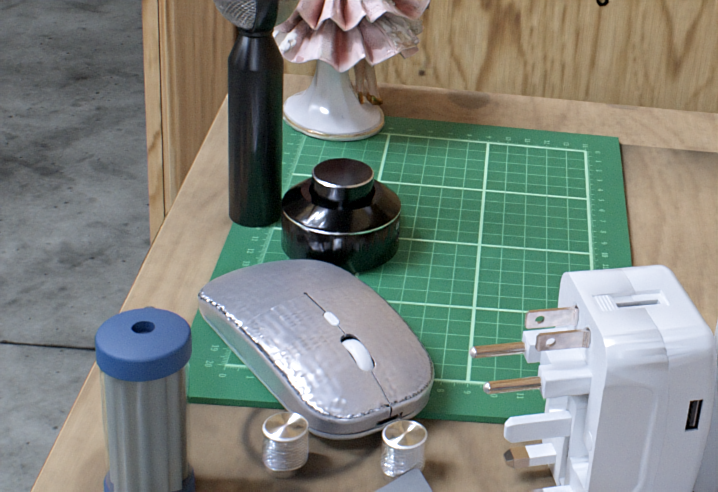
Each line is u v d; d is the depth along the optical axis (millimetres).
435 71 856
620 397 427
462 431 494
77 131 2584
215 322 513
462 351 532
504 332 547
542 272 591
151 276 556
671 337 428
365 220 563
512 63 857
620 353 420
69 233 2272
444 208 629
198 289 552
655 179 688
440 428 494
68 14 3055
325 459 471
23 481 1749
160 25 1027
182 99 856
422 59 852
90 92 2733
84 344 2015
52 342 2009
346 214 561
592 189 663
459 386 512
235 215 592
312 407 468
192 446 469
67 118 2624
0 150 2484
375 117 691
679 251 628
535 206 641
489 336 543
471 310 558
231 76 563
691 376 432
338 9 633
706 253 629
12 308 2069
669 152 717
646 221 648
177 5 827
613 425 432
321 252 562
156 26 1027
